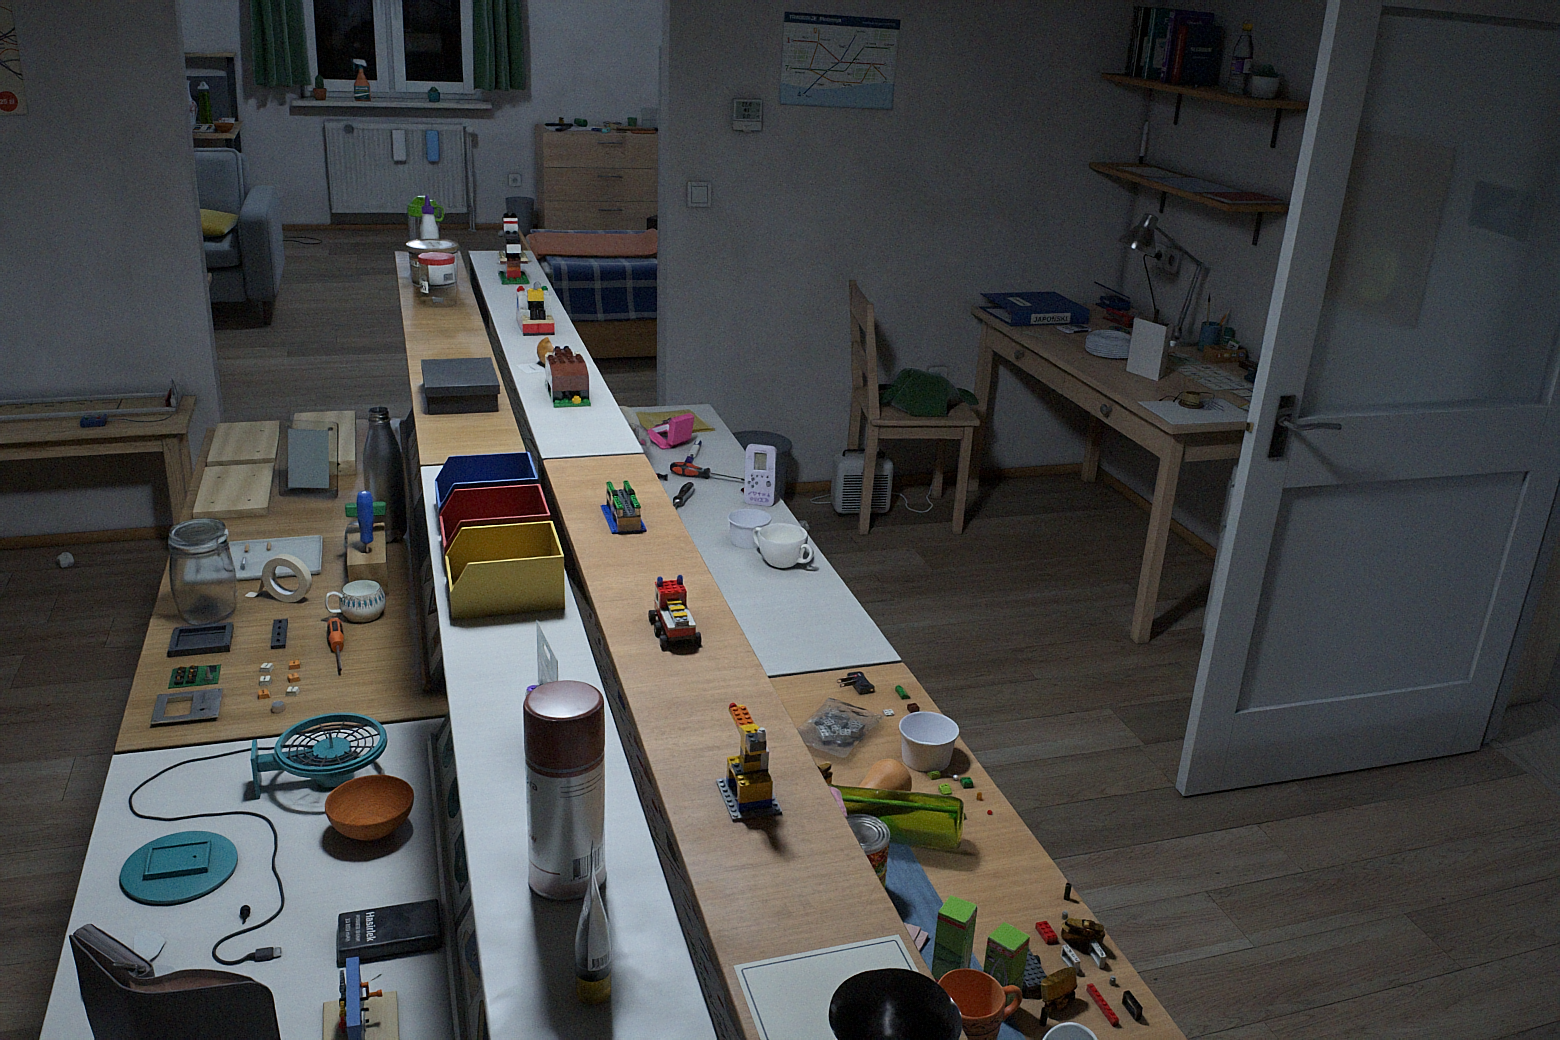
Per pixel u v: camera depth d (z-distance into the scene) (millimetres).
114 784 1885
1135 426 3981
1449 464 3134
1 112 3706
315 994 1538
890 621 4097
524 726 1028
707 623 1532
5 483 4113
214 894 1685
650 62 9244
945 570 4473
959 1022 881
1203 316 4664
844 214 4678
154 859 1712
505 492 1703
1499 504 3258
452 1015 1524
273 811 1855
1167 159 4808
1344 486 3077
